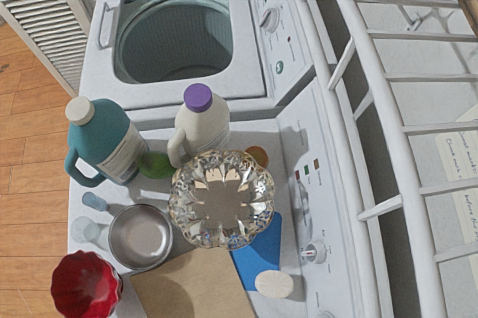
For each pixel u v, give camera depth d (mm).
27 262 1458
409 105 528
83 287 551
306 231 608
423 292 79
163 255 616
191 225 556
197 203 584
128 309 592
